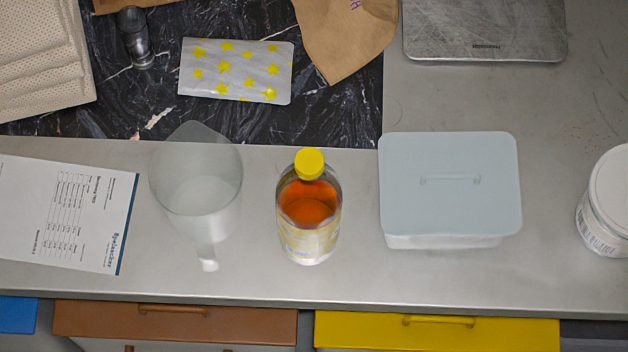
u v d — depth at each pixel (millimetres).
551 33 1601
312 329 2365
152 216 1525
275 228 1519
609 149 1559
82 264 1501
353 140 1562
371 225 1521
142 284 1493
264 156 1555
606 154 1415
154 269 1500
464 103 1583
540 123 1572
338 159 1554
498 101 1584
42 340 1835
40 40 1369
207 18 1627
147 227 1520
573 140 1563
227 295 1488
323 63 1592
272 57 1581
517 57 1587
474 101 1584
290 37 1617
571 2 1638
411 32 1601
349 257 1505
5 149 1559
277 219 1395
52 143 1562
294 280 1495
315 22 1601
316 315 1732
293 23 1624
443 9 1614
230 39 1596
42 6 1372
